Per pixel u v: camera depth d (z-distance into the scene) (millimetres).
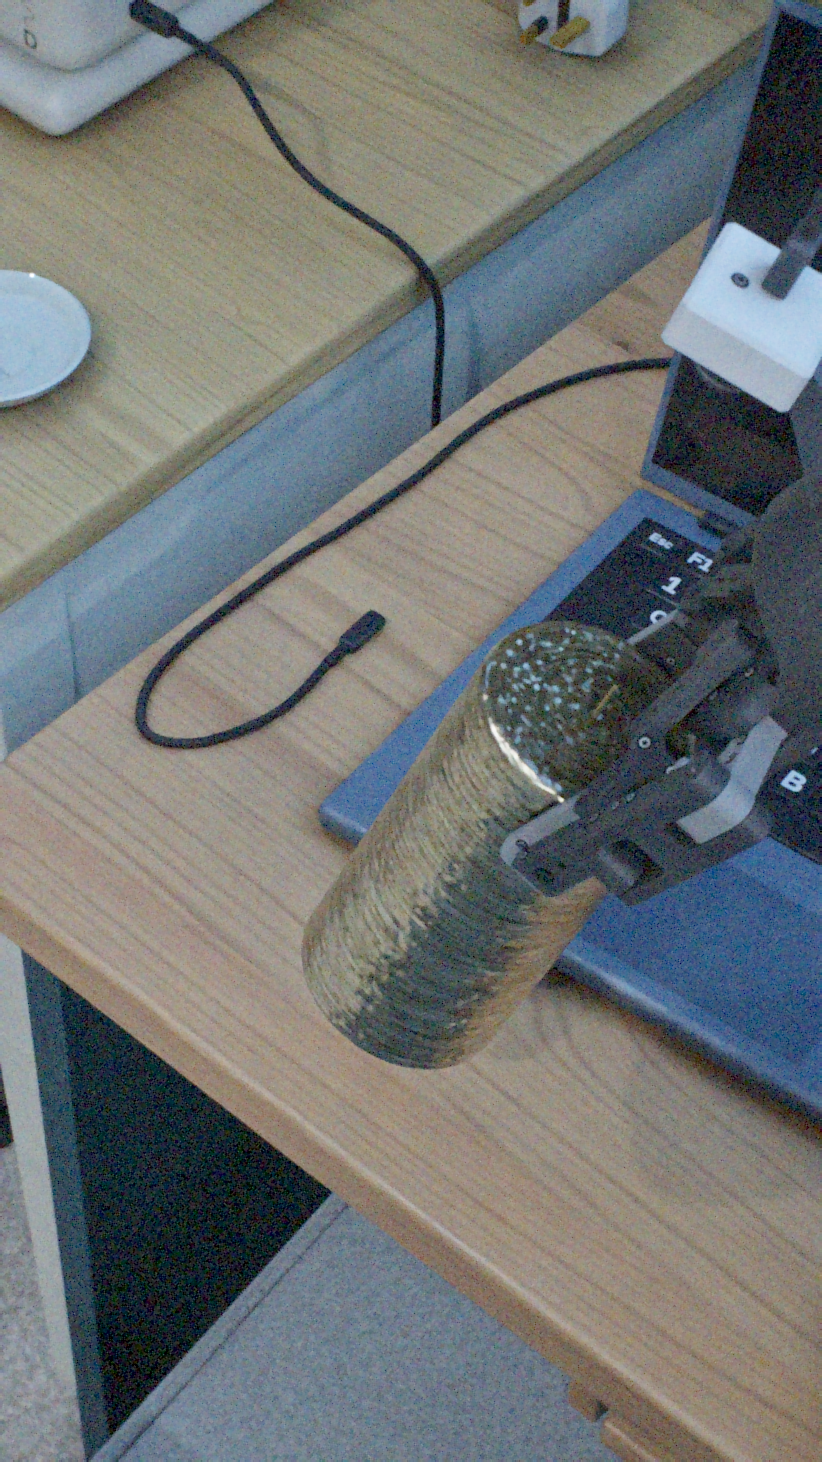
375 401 1504
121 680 1259
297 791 1223
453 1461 1335
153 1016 1157
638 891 840
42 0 1426
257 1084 1135
